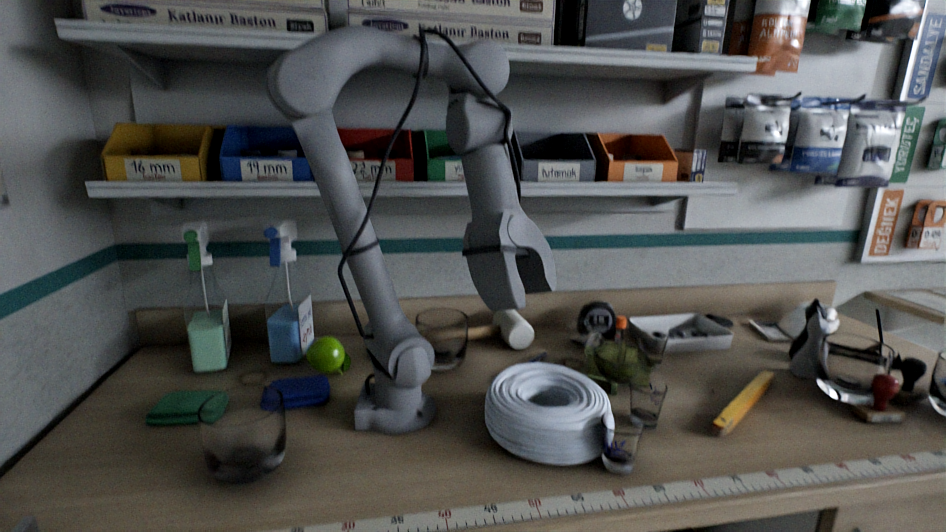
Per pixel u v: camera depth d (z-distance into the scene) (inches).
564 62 29.21
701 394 30.71
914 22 36.19
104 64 31.33
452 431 26.40
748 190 41.60
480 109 24.96
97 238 32.16
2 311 23.91
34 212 26.36
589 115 37.38
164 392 29.67
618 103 37.55
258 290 36.88
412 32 28.39
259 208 34.83
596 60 29.46
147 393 29.52
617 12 30.77
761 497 22.09
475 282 26.50
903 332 49.78
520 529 20.05
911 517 25.40
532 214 39.24
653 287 42.82
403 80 34.31
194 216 34.70
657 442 25.82
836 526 24.52
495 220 24.77
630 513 20.96
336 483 22.36
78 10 30.34
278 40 26.13
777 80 39.42
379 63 22.44
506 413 24.35
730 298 44.00
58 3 28.91
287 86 19.83
